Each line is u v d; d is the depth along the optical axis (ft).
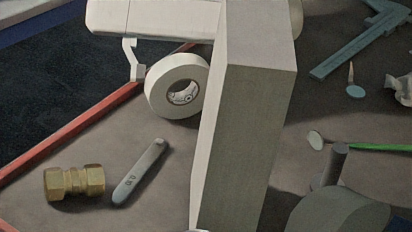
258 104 1.913
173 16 2.673
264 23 1.988
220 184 2.082
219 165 2.040
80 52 8.269
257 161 2.030
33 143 7.146
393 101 3.037
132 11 2.663
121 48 8.422
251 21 1.987
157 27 2.666
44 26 3.310
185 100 2.757
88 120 2.684
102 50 8.349
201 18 2.680
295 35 3.138
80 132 2.663
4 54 8.068
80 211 2.398
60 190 2.363
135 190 2.495
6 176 2.432
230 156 2.020
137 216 2.414
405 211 2.591
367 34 3.334
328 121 2.890
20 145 7.104
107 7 2.657
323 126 2.864
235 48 1.888
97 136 2.660
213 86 2.114
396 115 2.973
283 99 1.903
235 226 2.183
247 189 2.093
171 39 2.766
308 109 2.928
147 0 2.669
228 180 2.073
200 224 2.178
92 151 2.602
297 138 2.794
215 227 2.186
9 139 7.144
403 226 2.373
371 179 2.685
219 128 1.961
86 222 2.368
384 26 3.401
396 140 2.861
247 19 1.991
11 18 3.136
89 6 2.654
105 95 7.795
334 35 3.333
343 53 3.202
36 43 8.282
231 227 2.185
